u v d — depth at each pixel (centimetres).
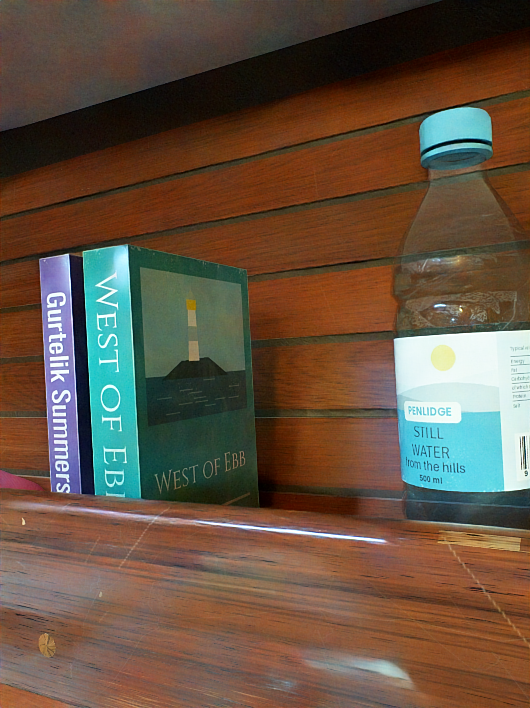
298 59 52.4
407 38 47.5
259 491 45.0
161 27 49.5
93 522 25.8
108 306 30.8
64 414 32.4
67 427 32.3
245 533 22.3
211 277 36.9
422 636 19.3
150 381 31.3
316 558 21.0
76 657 26.4
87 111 65.2
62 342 32.3
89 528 25.9
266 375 46.5
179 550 23.7
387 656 19.8
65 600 26.6
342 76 49.7
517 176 40.6
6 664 28.6
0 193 69.0
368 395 42.3
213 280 37.0
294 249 47.7
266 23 49.4
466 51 44.4
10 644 28.4
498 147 41.6
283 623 21.6
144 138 59.3
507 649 18.0
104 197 60.2
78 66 56.0
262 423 45.7
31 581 27.6
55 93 61.8
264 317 47.7
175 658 23.9
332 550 20.7
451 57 44.9
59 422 32.5
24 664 28.0
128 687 25.1
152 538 24.3
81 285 32.7
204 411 35.5
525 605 17.7
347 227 45.9
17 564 28.0
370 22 49.6
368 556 20.1
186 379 34.1
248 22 49.2
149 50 53.3
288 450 44.3
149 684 24.5
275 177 50.3
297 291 46.8
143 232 56.4
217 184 53.2
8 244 66.2
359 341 43.4
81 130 65.0
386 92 46.9
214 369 36.6
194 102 57.5
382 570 19.9
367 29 49.6
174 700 24.0
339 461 42.4
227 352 38.1
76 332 32.2
